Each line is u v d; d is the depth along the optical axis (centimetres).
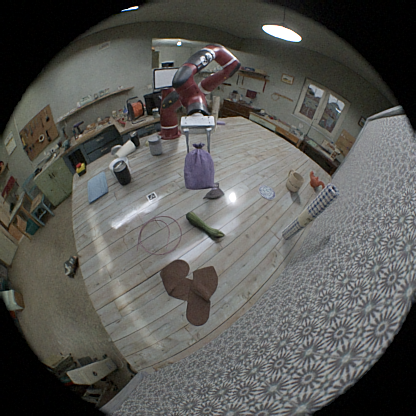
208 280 43.9
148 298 38.5
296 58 92.4
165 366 25.0
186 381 14.1
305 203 69.0
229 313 38.5
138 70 113.4
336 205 42.5
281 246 53.3
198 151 35.5
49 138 80.4
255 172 77.7
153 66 141.5
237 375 11.3
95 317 84.9
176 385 13.0
